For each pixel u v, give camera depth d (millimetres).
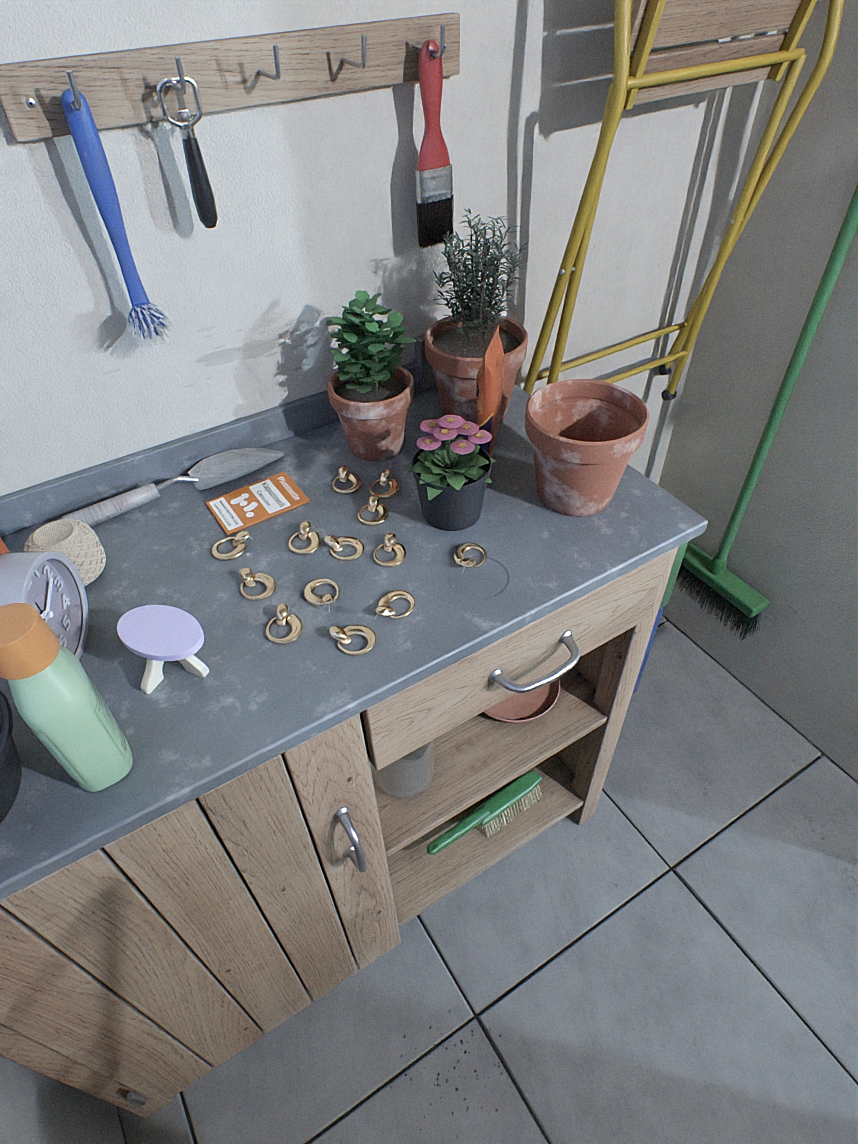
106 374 860
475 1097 1178
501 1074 1197
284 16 737
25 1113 878
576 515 896
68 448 890
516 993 1286
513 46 887
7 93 643
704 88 944
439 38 816
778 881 1418
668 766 1607
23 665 527
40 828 616
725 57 922
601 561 840
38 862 594
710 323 1420
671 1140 1132
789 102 1122
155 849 675
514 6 858
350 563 847
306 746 709
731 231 1163
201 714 697
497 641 791
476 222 916
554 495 882
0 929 621
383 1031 1248
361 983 1304
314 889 926
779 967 1307
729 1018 1251
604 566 833
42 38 647
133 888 697
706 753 1628
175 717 695
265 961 983
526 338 973
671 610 1897
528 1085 1188
